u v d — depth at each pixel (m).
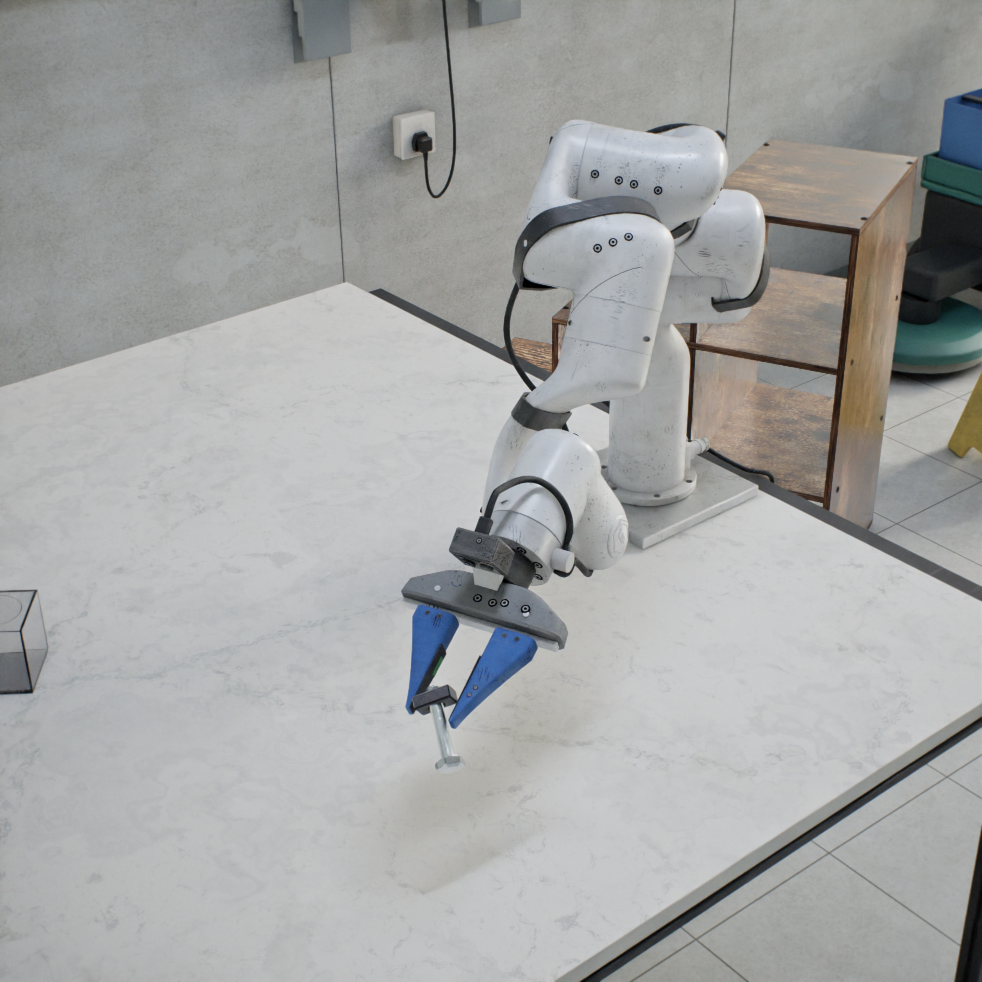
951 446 3.771
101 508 1.988
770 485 2.027
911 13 4.264
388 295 2.573
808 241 4.367
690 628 1.750
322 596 1.812
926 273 4.079
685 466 1.999
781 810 1.493
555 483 1.431
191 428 2.172
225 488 2.029
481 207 3.589
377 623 1.764
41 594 1.822
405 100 3.346
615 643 1.727
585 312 1.486
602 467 2.020
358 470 2.066
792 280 3.258
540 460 1.443
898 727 1.598
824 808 1.502
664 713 1.620
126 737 1.597
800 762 1.552
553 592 1.814
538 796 1.513
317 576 1.848
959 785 2.742
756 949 2.422
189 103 3.038
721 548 1.892
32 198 2.915
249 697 1.651
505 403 2.228
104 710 1.635
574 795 1.513
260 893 1.406
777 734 1.590
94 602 1.807
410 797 1.513
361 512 1.973
